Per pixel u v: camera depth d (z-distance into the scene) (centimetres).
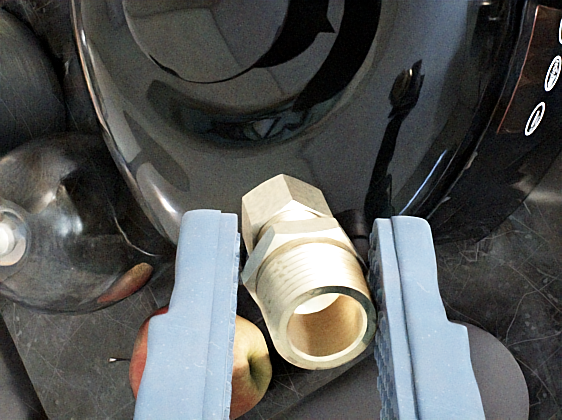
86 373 59.0
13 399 49.7
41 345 60.1
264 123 37.6
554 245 48.3
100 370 58.6
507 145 39.8
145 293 57.1
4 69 54.1
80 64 41.3
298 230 22.1
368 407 37.4
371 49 35.6
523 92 38.4
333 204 36.9
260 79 37.5
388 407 19.2
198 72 35.6
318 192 24.6
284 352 21.2
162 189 39.5
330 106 36.4
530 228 48.7
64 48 58.2
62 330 59.4
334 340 21.9
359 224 37.0
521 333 49.2
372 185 36.4
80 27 40.4
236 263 21.9
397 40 35.2
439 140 35.9
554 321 48.5
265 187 24.3
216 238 21.9
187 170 38.7
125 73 39.5
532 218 48.6
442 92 35.4
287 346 21.1
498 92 36.8
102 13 39.7
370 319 21.2
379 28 35.5
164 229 40.5
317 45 36.6
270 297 21.3
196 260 21.4
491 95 36.4
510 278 49.2
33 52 57.0
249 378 50.8
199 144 38.4
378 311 21.4
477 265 49.8
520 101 38.5
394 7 35.2
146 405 18.0
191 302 20.2
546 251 48.5
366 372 41.4
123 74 39.5
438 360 19.2
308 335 22.0
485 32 35.1
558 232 48.2
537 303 48.8
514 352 49.3
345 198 36.7
